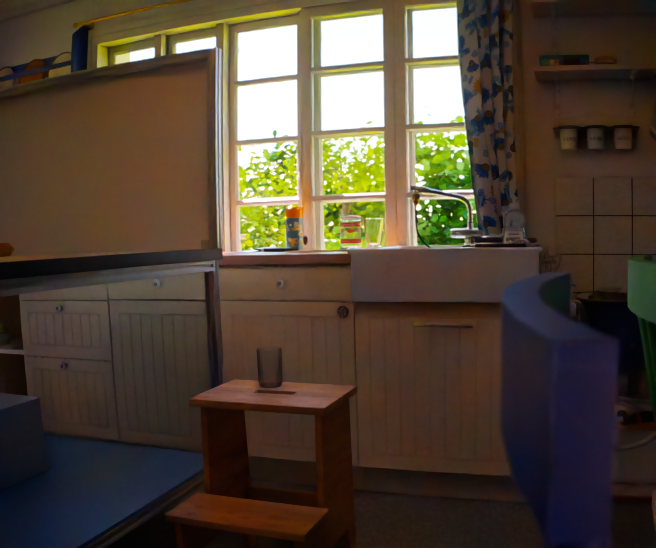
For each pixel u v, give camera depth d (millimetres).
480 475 2197
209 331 1963
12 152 2131
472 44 2518
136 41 3043
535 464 241
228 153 2980
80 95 2037
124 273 1532
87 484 1708
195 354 2353
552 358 214
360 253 2119
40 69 3018
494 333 2079
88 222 2078
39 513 1492
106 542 1431
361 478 2305
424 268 2074
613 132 2526
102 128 2028
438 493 2240
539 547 1837
